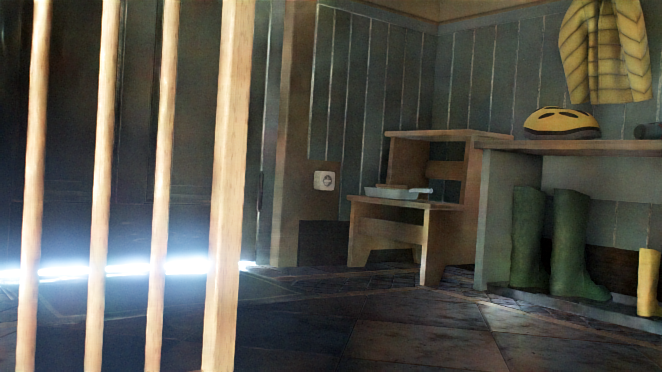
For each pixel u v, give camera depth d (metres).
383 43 2.267
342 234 2.196
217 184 0.667
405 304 1.588
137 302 1.391
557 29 2.010
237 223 0.673
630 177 1.771
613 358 1.200
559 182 1.952
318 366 1.035
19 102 1.611
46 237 1.659
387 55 2.284
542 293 1.805
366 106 2.235
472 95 2.284
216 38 1.928
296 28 2.044
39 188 0.555
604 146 1.534
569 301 1.647
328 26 2.111
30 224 0.553
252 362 1.035
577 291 1.667
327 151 2.139
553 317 1.543
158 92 1.838
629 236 1.797
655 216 1.740
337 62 2.142
